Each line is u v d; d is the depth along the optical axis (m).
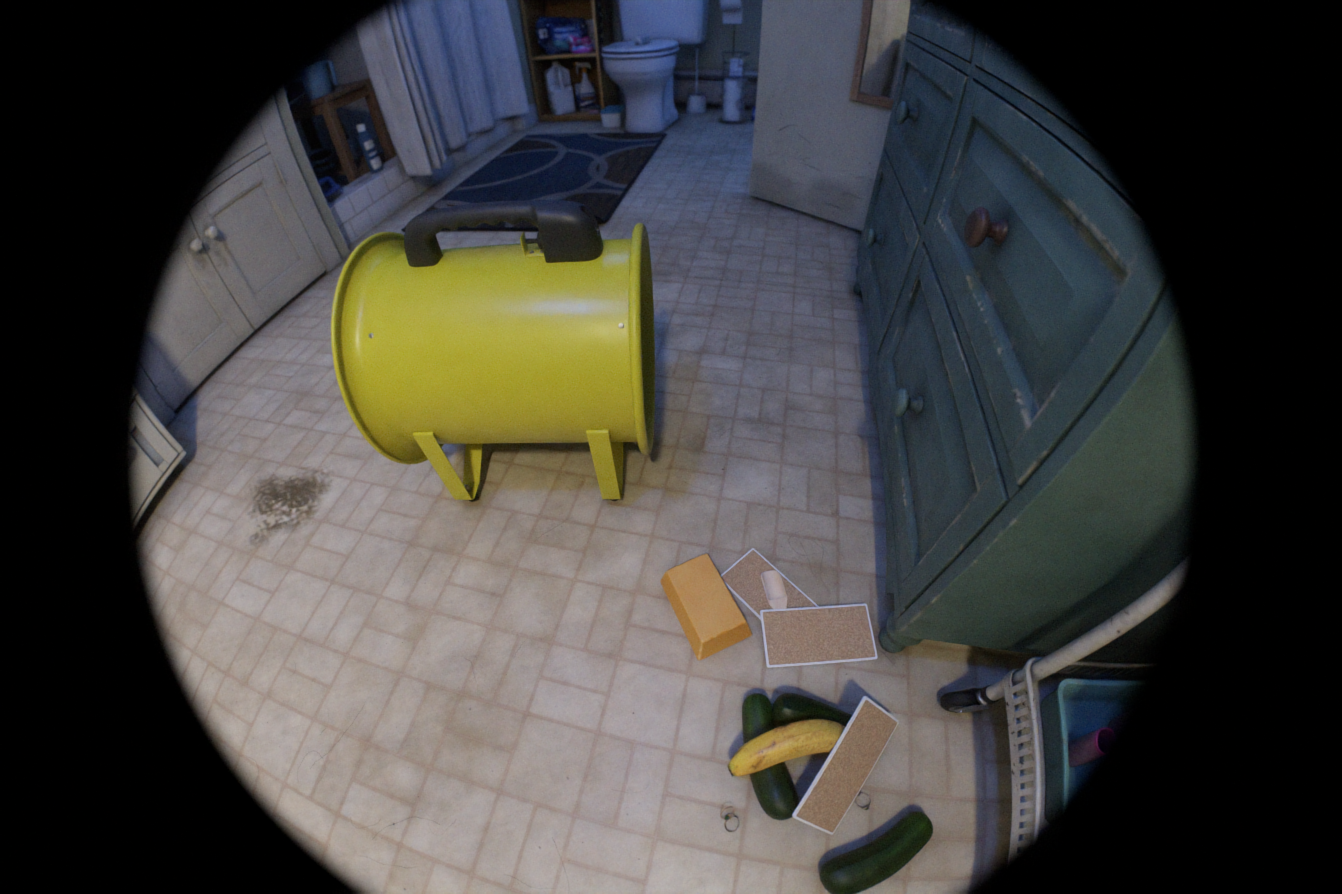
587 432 0.659
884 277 0.867
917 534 0.560
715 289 1.267
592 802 0.535
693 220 1.563
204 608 0.695
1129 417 0.251
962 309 0.494
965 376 0.470
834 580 0.715
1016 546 0.373
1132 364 0.235
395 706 0.608
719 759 0.563
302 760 0.553
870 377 0.903
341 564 0.754
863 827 0.503
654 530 0.783
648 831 0.513
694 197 1.699
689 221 1.558
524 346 0.584
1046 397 0.333
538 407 0.626
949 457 0.490
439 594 0.718
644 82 2.047
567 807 0.531
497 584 0.728
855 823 0.506
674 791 0.541
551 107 2.549
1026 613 0.455
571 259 0.596
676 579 0.676
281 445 0.942
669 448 0.900
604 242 0.635
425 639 0.671
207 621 0.680
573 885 0.475
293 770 0.543
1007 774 0.522
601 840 0.507
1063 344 0.312
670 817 0.522
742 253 1.398
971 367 0.464
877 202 0.991
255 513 0.826
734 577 0.720
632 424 0.651
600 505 0.819
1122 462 0.278
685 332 1.143
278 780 0.530
